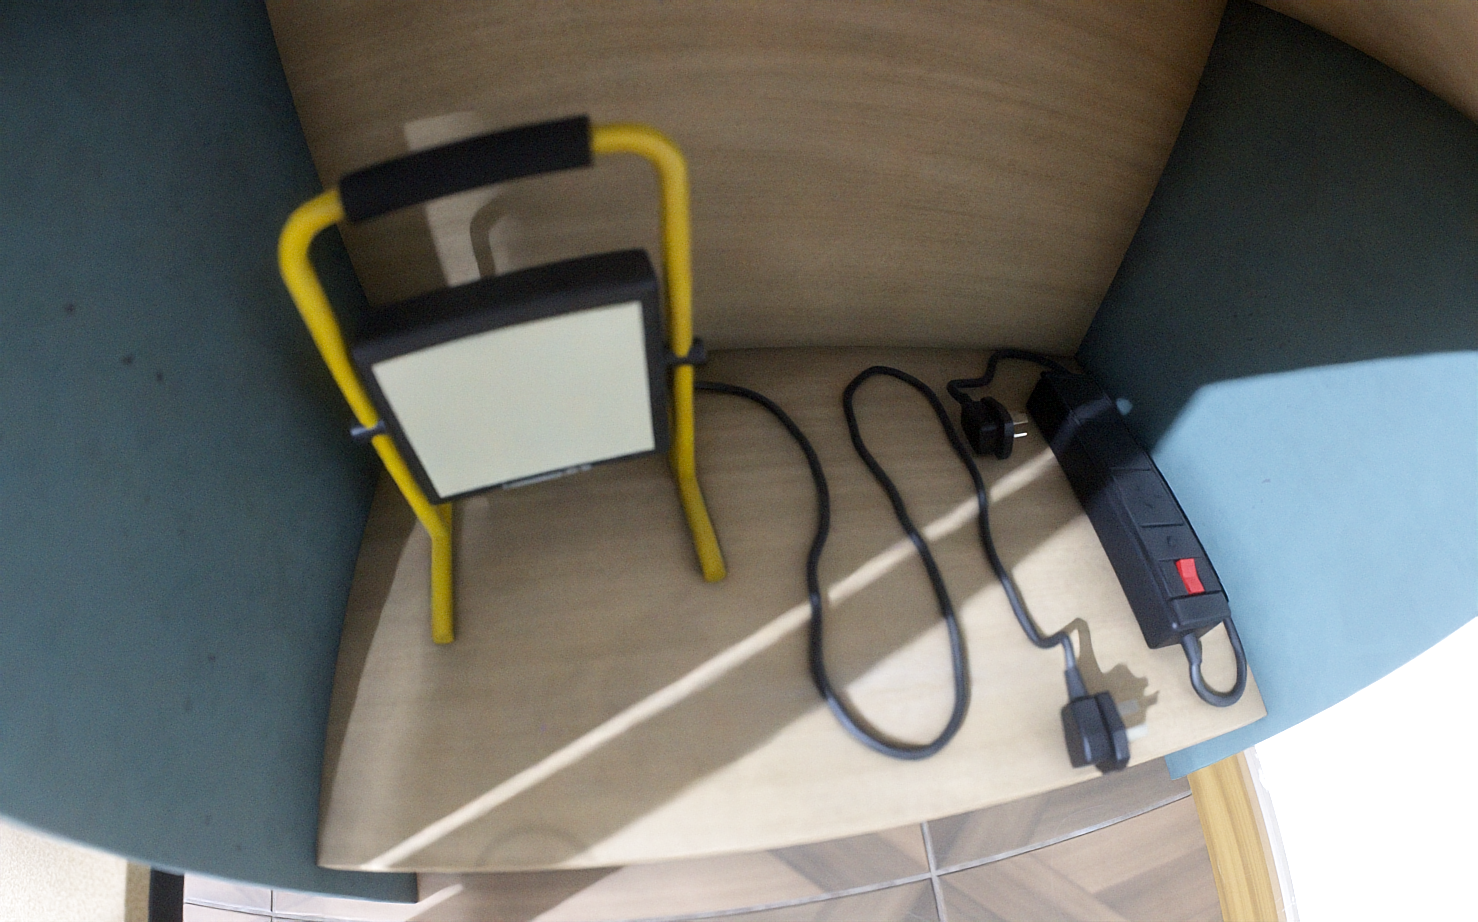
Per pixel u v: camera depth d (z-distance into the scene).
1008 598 0.309
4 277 0.058
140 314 0.126
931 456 0.364
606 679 0.282
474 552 0.316
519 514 0.330
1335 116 0.122
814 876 0.345
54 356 0.088
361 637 0.287
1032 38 0.204
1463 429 0.119
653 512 0.333
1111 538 0.321
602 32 0.202
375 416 0.225
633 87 0.234
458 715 0.269
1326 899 0.227
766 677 0.285
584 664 0.285
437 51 0.188
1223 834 0.328
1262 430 0.261
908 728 0.274
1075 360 0.439
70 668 0.104
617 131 0.155
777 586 0.311
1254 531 0.282
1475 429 0.112
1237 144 0.200
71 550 0.106
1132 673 0.290
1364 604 0.200
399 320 0.191
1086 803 0.367
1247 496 0.284
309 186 0.222
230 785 0.178
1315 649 0.238
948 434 0.371
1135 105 0.231
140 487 0.139
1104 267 0.354
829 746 0.268
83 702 0.108
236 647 0.195
